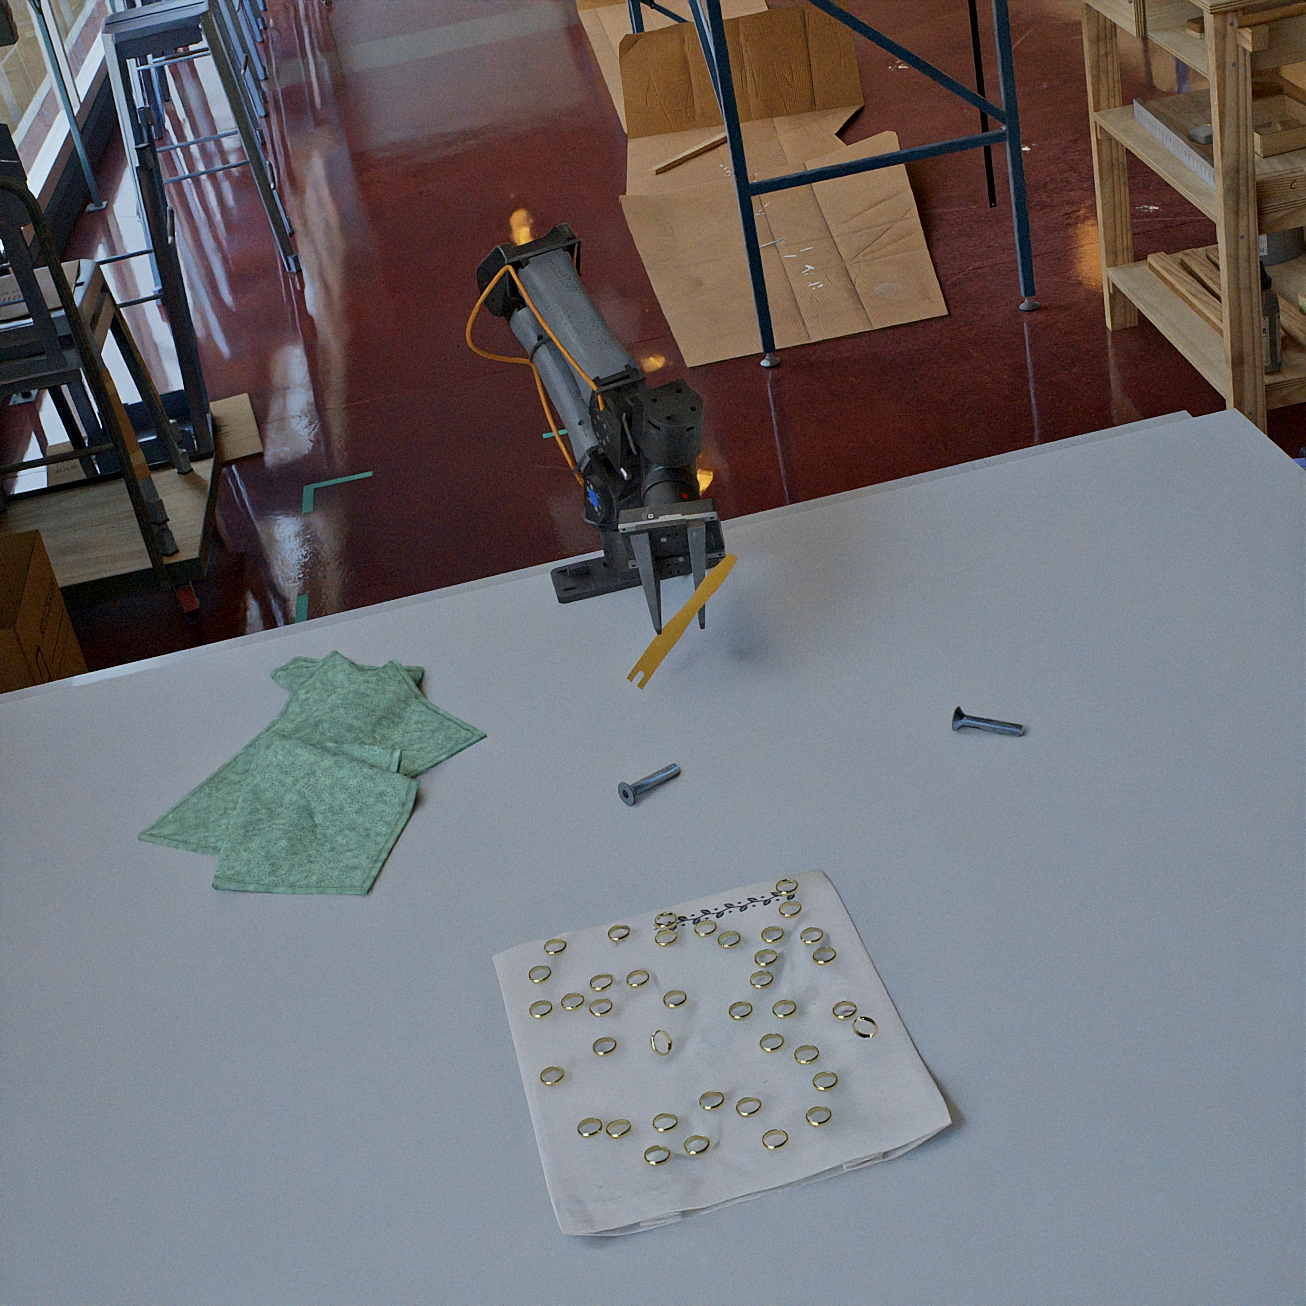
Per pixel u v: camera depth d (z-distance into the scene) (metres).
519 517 4.590
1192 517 2.335
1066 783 1.943
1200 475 2.416
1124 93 6.405
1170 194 5.584
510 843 2.023
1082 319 4.970
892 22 7.615
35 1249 1.654
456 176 6.927
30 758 2.338
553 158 6.904
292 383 5.549
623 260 5.916
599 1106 1.674
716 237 5.910
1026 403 4.625
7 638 3.756
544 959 1.849
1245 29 3.725
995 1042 1.660
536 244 2.352
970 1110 1.600
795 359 5.075
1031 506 2.426
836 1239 1.512
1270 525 2.288
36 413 5.703
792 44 6.726
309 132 7.760
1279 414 4.358
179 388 5.670
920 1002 1.717
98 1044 1.867
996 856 1.867
